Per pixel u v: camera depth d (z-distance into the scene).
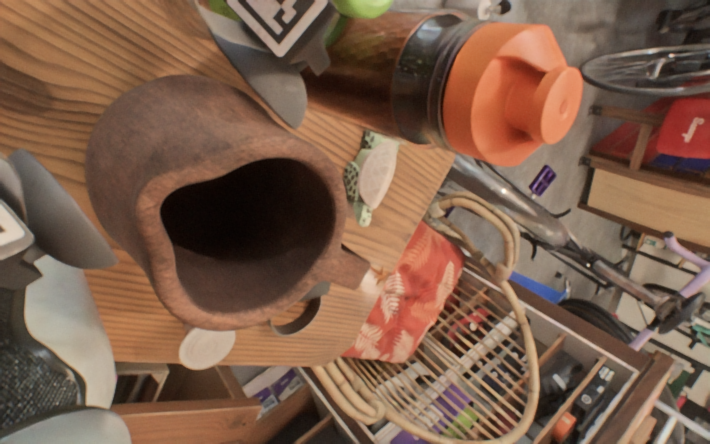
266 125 0.191
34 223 0.096
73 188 0.285
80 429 0.152
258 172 0.314
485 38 0.164
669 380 4.266
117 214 0.191
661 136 2.097
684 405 4.571
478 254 1.134
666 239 1.386
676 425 1.549
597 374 1.279
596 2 1.934
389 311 1.015
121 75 0.277
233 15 0.179
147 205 0.147
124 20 0.265
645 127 2.182
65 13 0.247
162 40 0.284
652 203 2.408
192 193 0.331
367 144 0.432
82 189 0.289
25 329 0.185
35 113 0.256
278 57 0.097
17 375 0.168
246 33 0.096
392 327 1.043
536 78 0.162
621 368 1.282
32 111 0.255
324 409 1.360
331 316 0.523
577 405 1.221
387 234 0.530
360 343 0.954
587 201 2.928
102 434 0.157
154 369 0.869
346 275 0.247
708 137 1.965
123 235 0.193
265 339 0.463
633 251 4.028
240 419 0.860
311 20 0.091
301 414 1.417
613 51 2.259
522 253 2.540
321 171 0.198
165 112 0.198
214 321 0.191
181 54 0.295
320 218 0.233
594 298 4.220
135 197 0.149
